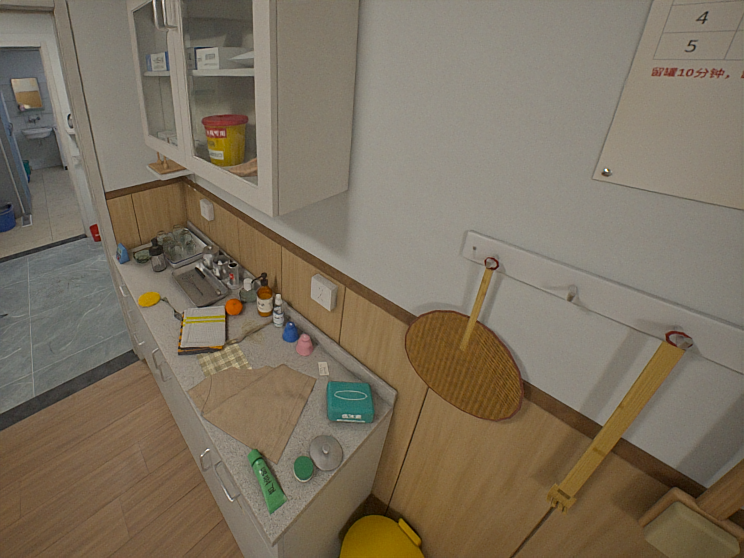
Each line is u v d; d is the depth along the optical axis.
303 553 0.749
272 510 0.628
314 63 0.614
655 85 0.349
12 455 1.363
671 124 0.346
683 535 0.373
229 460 0.723
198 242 1.699
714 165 0.326
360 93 0.714
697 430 0.383
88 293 2.497
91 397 1.660
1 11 1.106
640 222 0.391
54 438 1.446
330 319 1.002
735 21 0.291
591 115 0.408
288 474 0.694
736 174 0.314
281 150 0.623
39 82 5.439
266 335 1.107
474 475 0.693
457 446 0.715
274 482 0.668
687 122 0.335
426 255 0.677
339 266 0.914
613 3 0.363
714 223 0.338
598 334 0.455
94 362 1.879
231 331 1.125
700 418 0.379
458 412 0.692
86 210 3.287
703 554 0.360
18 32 2.499
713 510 0.358
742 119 0.303
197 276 1.431
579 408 0.495
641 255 0.397
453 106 0.558
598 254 0.436
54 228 3.553
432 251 0.663
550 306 0.502
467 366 0.608
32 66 5.304
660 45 0.338
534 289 0.517
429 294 0.693
